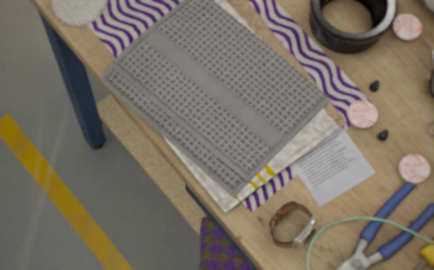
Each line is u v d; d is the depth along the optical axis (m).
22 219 1.939
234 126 1.049
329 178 1.056
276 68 1.079
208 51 1.085
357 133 1.079
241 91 1.066
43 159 1.991
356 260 1.006
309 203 1.044
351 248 1.026
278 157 1.043
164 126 1.059
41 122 2.024
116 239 1.929
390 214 1.042
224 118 1.053
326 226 1.031
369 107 1.084
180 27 1.095
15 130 2.014
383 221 1.022
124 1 1.135
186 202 1.780
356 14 1.139
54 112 2.034
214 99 1.061
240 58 1.083
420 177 1.053
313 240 1.025
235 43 1.090
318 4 1.078
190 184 1.052
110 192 1.968
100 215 1.948
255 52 1.086
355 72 1.109
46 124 2.022
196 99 1.061
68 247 1.919
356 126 1.078
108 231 1.935
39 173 1.978
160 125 1.061
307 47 1.119
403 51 1.122
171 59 1.079
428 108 1.094
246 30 1.097
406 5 1.147
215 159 1.039
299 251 1.023
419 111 1.092
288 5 1.141
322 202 1.044
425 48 1.124
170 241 1.931
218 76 1.073
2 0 2.137
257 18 1.126
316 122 1.060
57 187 1.968
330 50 1.118
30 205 1.951
